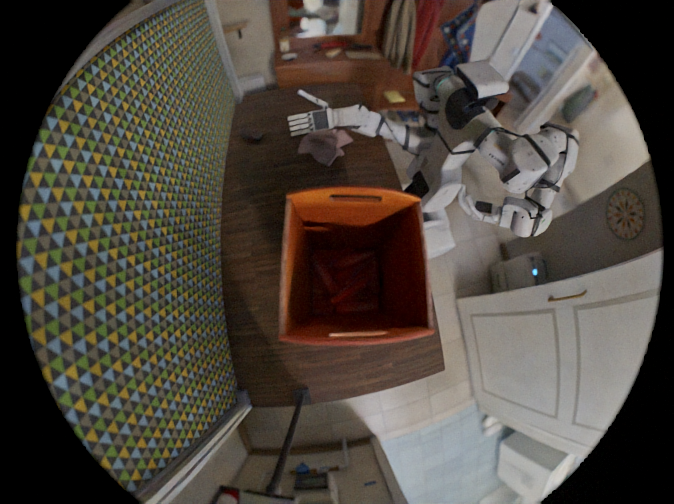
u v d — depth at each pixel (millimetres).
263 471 839
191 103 527
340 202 480
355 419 1252
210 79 644
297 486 589
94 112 148
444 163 648
